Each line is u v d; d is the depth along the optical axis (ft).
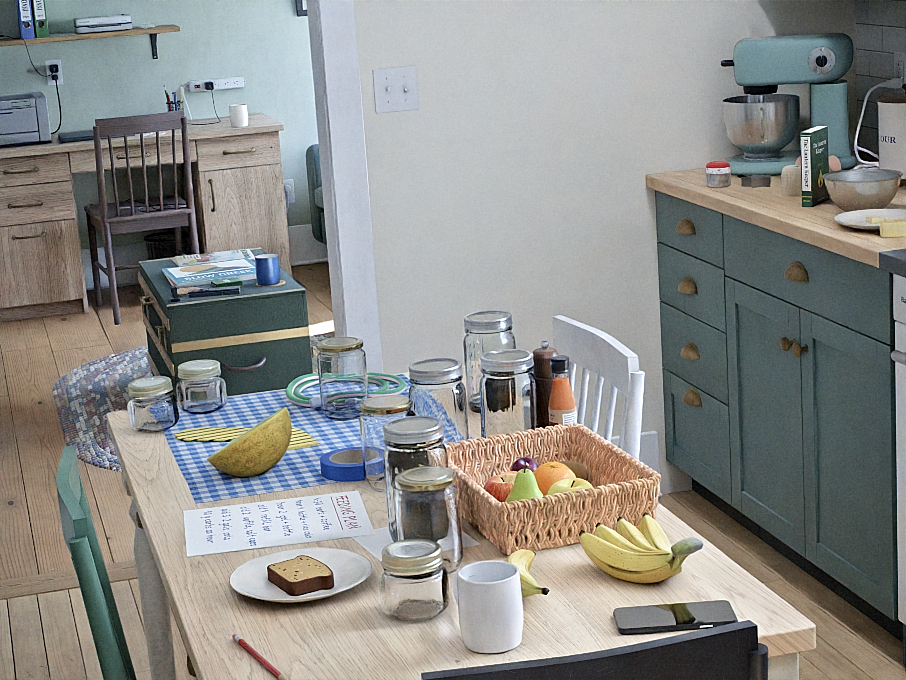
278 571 8.276
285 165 28.642
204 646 7.702
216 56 28.003
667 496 16.767
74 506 8.321
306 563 8.353
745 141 15.586
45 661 13.977
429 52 15.381
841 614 13.822
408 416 8.850
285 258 26.998
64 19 27.284
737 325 14.823
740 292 14.642
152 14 27.614
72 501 8.395
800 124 16.438
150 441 10.796
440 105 15.502
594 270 16.193
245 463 9.821
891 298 12.263
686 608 7.674
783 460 14.311
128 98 27.777
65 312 26.486
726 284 14.894
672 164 16.184
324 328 24.445
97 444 19.685
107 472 18.690
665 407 16.601
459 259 15.832
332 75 15.136
